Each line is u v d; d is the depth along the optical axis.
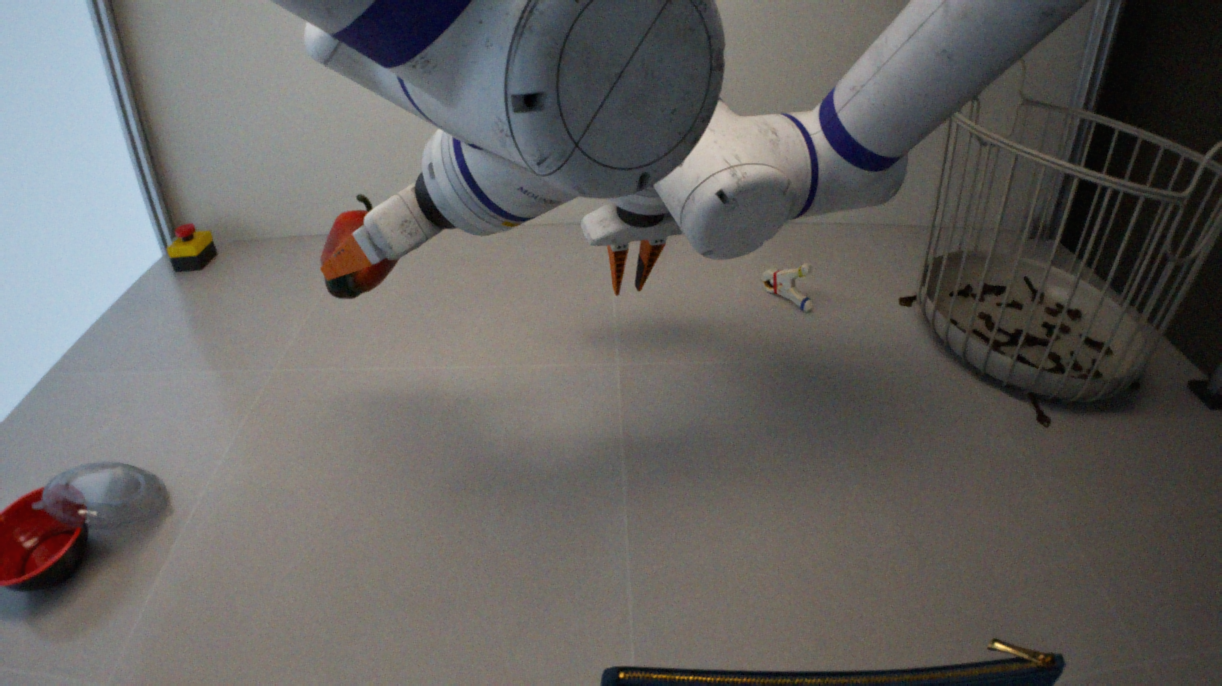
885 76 0.441
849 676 0.316
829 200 0.562
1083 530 0.593
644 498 0.665
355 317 0.965
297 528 0.632
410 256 1.128
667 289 1.012
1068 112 0.832
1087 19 0.943
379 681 0.498
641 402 0.791
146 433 0.750
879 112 0.465
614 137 0.227
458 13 0.199
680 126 0.242
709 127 0.520
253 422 0.768
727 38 1.014
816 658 0.509
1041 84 1.027
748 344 0.887
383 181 1.162
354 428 0.759
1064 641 0.492
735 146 0.505
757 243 0.553
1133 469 0.657
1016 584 0.549
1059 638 0.495
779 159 0.522
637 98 0.224
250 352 0.895
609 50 0.208
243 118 1.074
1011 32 0.346
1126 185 0.549
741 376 0.829
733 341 0.893
